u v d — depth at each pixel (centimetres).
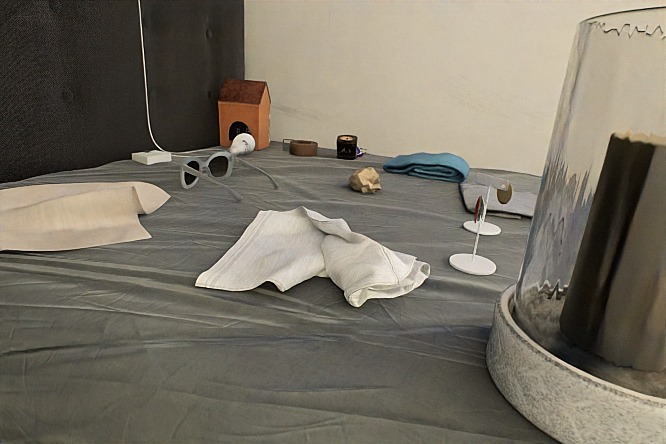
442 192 92.1
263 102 124.8
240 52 142.4
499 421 29.4
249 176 94.8
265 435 28.6
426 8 124.4
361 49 135.4
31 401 34.7
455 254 57.2
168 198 71.6
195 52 122.4
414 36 127.9
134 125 107.8
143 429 30.9
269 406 30.0
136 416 31.4
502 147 126.5
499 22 117.9
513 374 30.4
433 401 30.8
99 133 99.2
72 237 54.7
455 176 103.5
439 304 44.6
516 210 76.2
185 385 31.9
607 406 25.3
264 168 99.2
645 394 25.0
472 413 29.9
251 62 152.6
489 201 80.9
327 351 35.6
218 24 129.5
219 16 128.8
